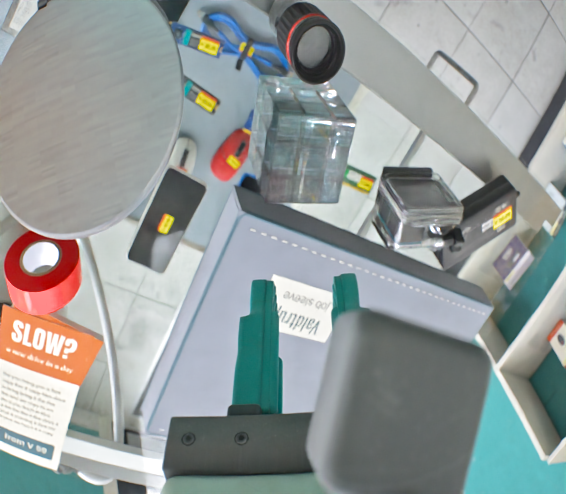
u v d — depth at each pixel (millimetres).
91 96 268
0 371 433
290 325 482
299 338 496
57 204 260
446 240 434
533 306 1927
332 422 71
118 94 271
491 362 73
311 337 501
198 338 455
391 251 515
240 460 149
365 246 486
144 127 272
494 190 507
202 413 511
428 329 73
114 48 273
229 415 174
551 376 1769
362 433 69
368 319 72
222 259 417
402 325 72
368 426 69
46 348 438
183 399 491
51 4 269
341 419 70
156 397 488
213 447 153
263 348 201
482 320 588
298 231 428
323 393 84
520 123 1791
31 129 261
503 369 1723
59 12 269
